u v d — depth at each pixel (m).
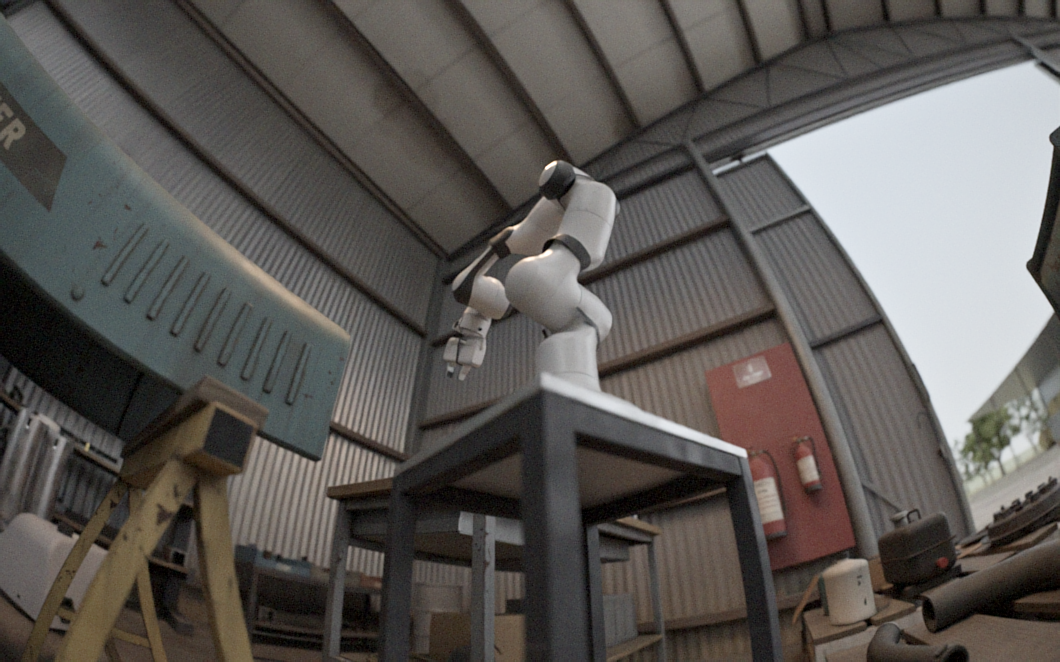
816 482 1.857
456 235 5.795
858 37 3.789
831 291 2.743
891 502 1.756
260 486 2.493
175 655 0.812
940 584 0.599
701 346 3.027
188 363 0.398
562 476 0.323
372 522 1.135
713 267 3.364
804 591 1.716
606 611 1.437
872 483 1.911
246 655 0.275
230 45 3.113
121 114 1.923
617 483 0.633
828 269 2.843
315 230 3.871
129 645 0.645
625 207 4.440
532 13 3.833
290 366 0.548
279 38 3.282
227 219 2.901
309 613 2.335
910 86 2.908
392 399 4.115
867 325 2.402
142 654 0.642
